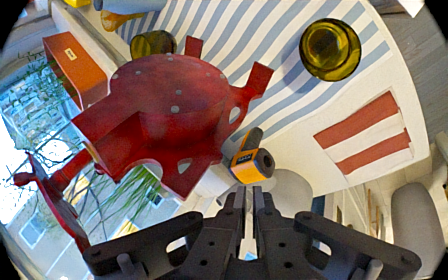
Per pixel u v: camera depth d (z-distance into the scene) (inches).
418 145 7.36
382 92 7.35
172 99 5.68
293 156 14.48
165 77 6.54
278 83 10.92
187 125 5.89
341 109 9.74
